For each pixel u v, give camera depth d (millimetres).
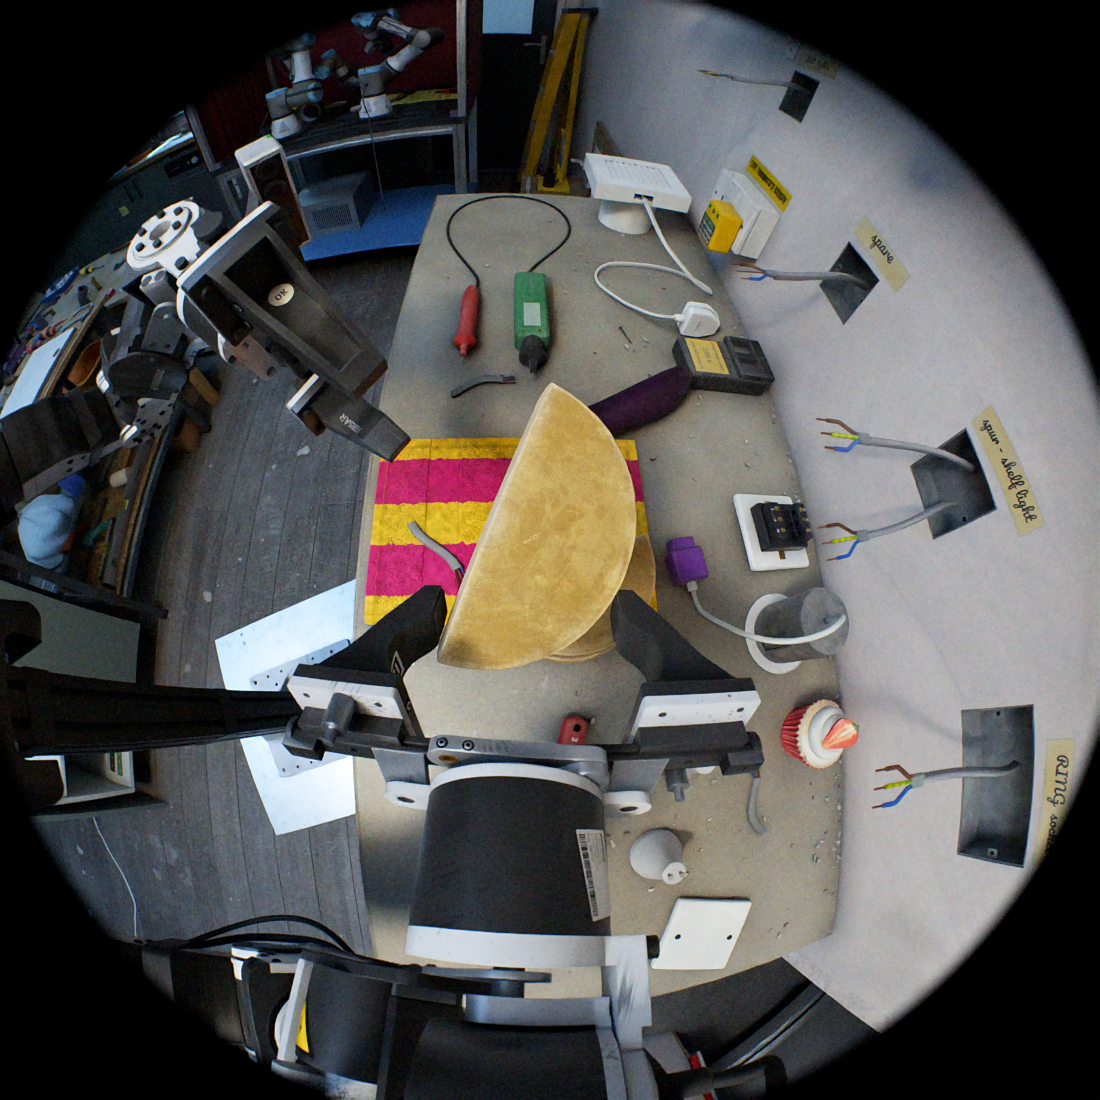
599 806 108
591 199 617
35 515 934
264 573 1243
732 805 332
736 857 315
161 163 1050
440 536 384
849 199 261
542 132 1470
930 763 238
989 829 171
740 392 473
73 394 192
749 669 374
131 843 848
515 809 93
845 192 262
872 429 323
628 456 427
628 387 424
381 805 310
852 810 323
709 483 432
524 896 75
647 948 74
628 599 188
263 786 651
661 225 605
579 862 87
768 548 383
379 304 1655
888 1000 165
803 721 323
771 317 460
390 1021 73
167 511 1252
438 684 348
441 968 79
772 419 473
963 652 223
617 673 364
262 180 139
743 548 412
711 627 384
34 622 151
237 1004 105
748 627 383
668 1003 889
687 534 411
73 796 554
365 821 303
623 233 580
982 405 193
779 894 302
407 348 456
